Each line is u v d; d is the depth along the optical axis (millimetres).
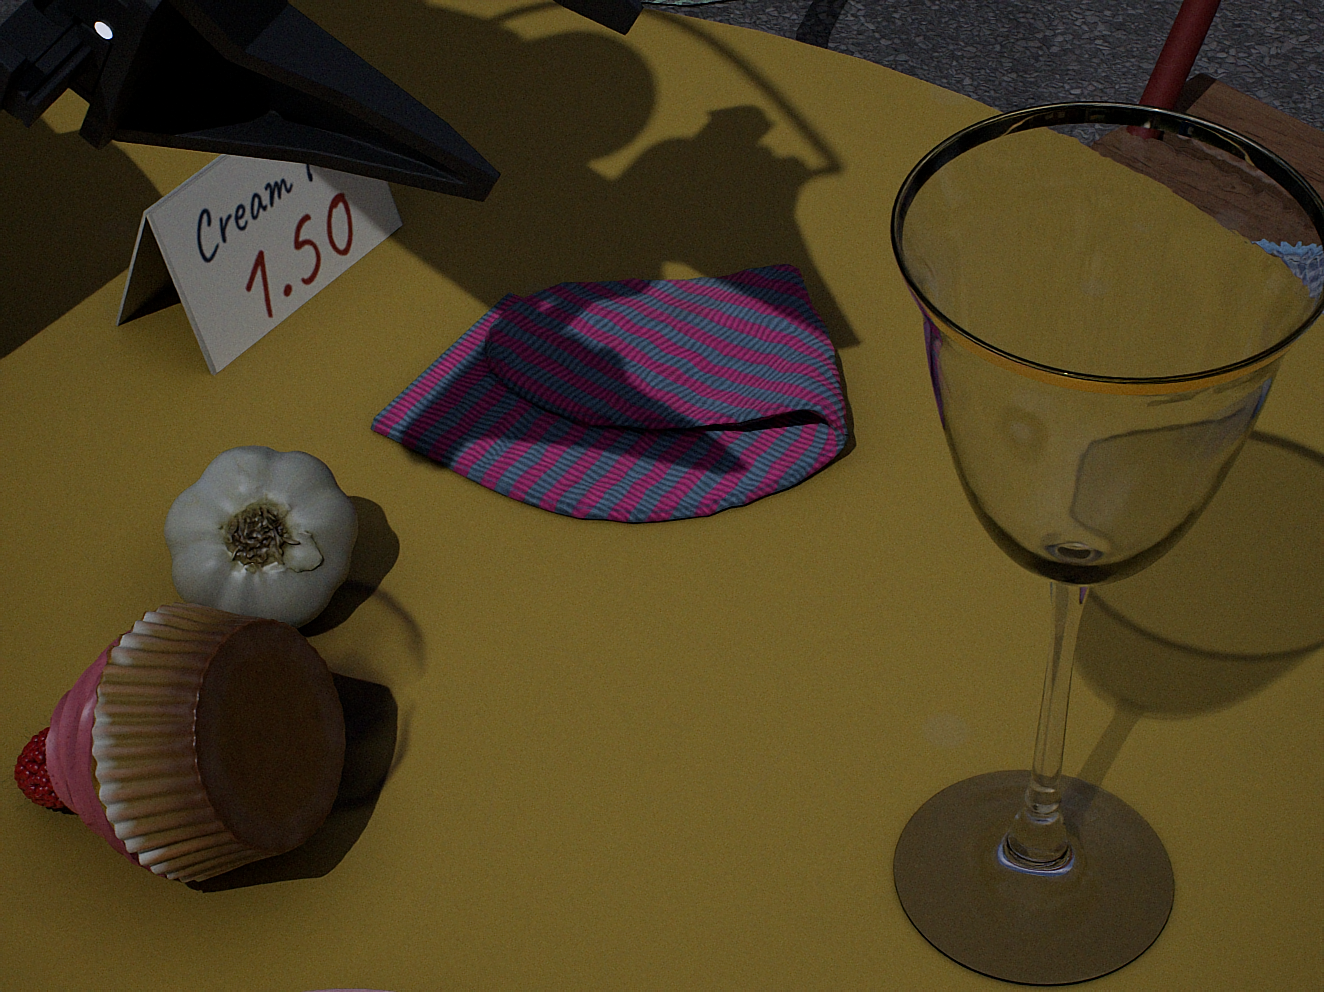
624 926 786
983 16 2305
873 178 999
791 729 832
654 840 805
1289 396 926
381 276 964
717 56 1044
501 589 869
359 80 678
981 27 2295
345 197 961
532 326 936
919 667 848
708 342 931
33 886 794
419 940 782
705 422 904
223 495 842
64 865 799
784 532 885
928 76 2253
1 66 651
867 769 823
